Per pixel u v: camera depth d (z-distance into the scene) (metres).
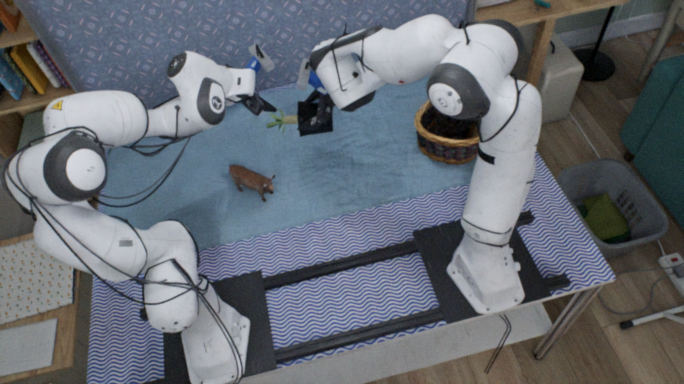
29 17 1.468
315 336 1.335
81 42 1.598
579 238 1.428
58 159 0.770
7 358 1.697
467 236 1.237
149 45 1.664
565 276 1.333
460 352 1.778
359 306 1.373
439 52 0.894
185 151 1.777
